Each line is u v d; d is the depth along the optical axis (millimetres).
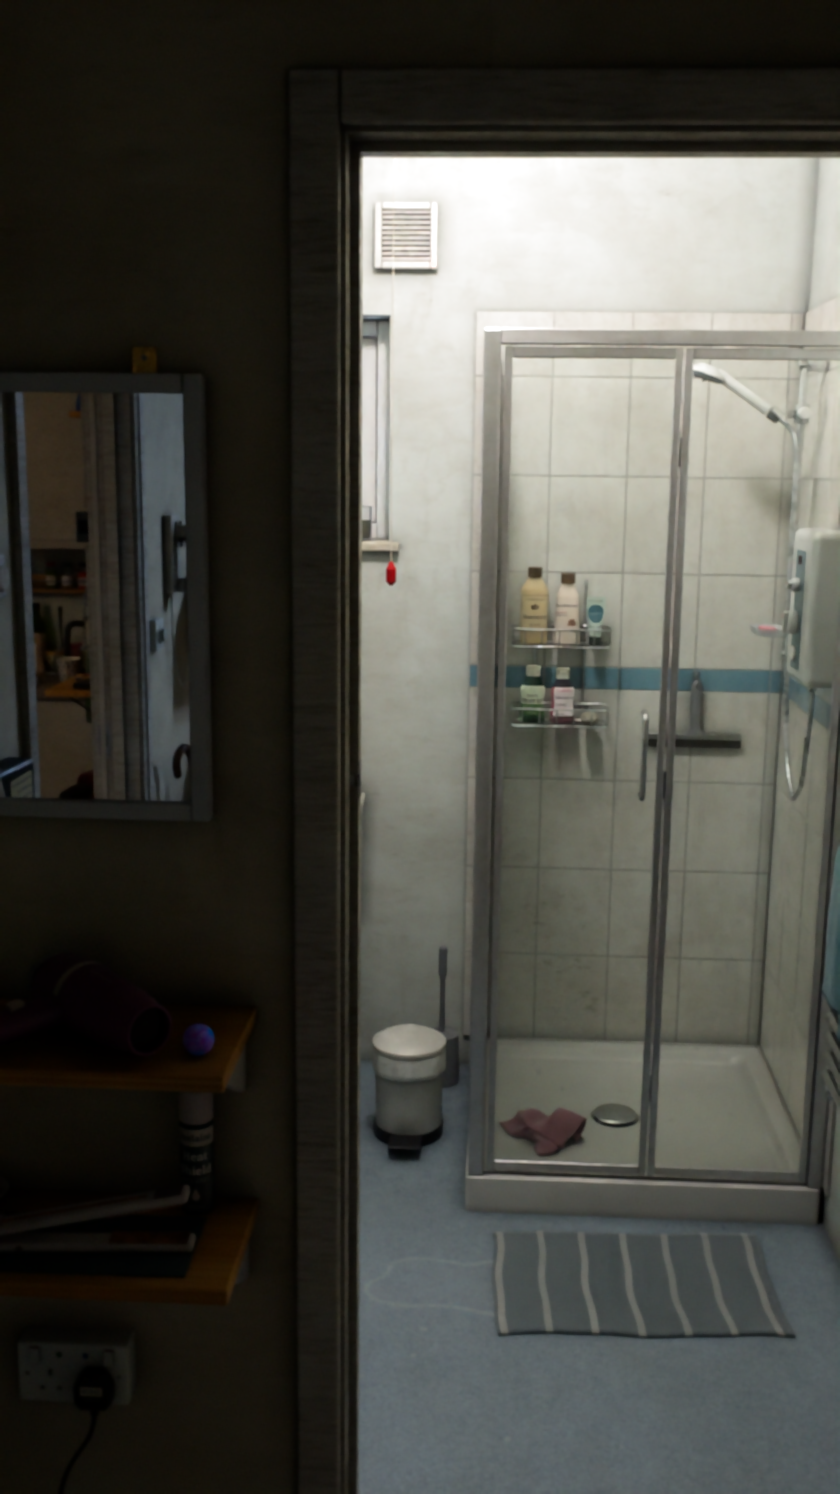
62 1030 1652
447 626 3737
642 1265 2967
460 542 3691
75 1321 1838
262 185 1547
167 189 1553
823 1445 2428
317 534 1603
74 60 1532
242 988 1733
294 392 1573
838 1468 2373
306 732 1649
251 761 1676
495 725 3773
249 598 1638
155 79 1531
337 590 1615
